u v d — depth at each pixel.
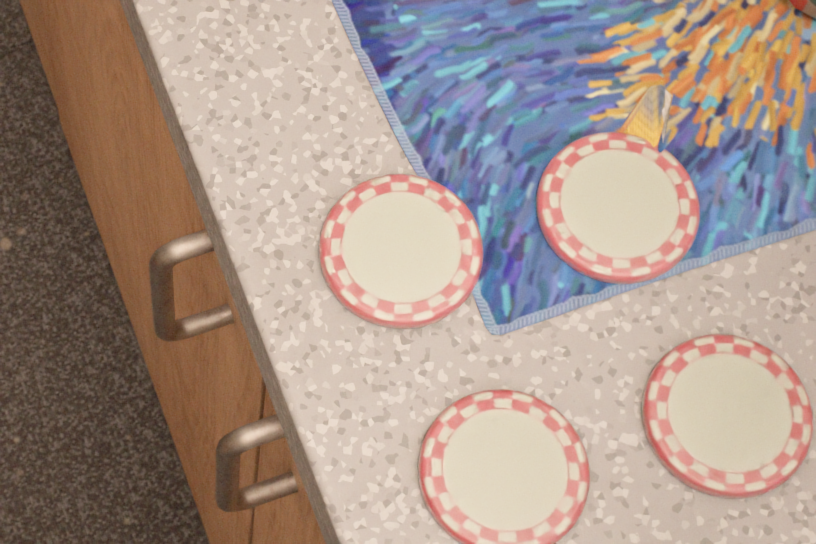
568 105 0.701
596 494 0.645
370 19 0.715
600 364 0.663
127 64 0.982
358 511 0.643
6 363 1.606
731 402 0.651
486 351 0.665
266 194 0.688
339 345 0.666
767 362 0.657
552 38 0.712
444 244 0.673
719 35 0.712
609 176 0.683
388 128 0.698
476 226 0.677
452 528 0.635
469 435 0.647
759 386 0.653
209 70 0.708
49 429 1.583
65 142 1.686
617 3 0.717
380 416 0.656
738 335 0.667
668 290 0.673
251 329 0.686
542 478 0.641
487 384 0.660
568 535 0.639
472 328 0.668
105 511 1.556
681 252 0.672
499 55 0.709
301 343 0.666
